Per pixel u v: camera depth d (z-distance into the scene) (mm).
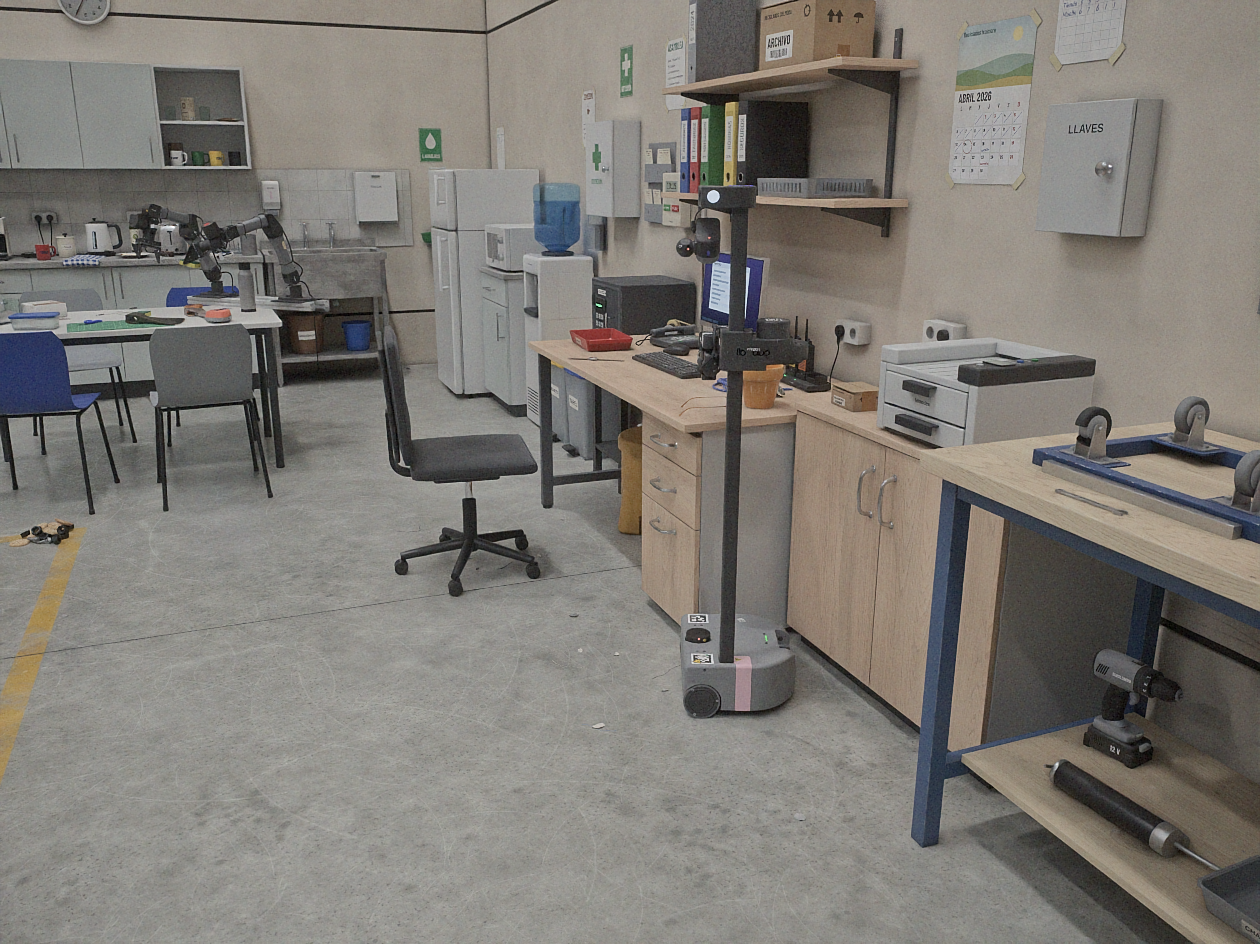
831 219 3569
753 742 2692
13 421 6110
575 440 5392
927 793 2234
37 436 5768
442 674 3052
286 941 1995
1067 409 2480
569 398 5384
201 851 2258
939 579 2121
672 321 4520
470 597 3603
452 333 6574
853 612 2880
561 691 2954
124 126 6508
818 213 3642
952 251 3001
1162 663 2450
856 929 2029
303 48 7070
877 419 2719
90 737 2711
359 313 7669
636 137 5042
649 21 4817
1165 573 1602
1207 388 2264
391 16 7224
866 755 2633
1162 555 1553
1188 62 2229
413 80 7385
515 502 4634
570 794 2466
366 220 7394
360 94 7278
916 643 2620
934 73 2997
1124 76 2386
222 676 3038
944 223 3022
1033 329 2732
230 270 6712
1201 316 2261
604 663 3122
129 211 6909
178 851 2258
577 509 4539
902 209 3198
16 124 6294
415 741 2694
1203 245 2239
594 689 2965
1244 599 1432
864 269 3417
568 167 6096
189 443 5625
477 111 7603
